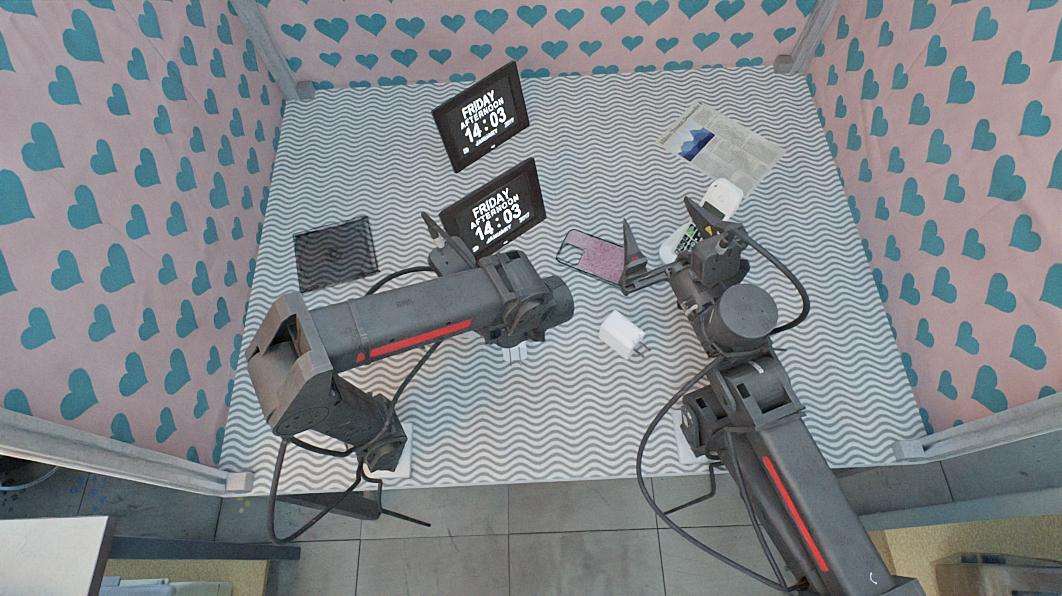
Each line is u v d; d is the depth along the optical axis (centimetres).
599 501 157.7
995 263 73.3
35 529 83.4
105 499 161.8
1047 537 105.7
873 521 109.8
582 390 92.5
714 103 117.8
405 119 118.4
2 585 80.3
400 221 107.6
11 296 55.1
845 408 90.0
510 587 149.2
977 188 75.6
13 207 55.8
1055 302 65.2
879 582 56.2
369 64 117.3
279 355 53.5
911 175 88.4
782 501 62.7
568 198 108.7
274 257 105.1
